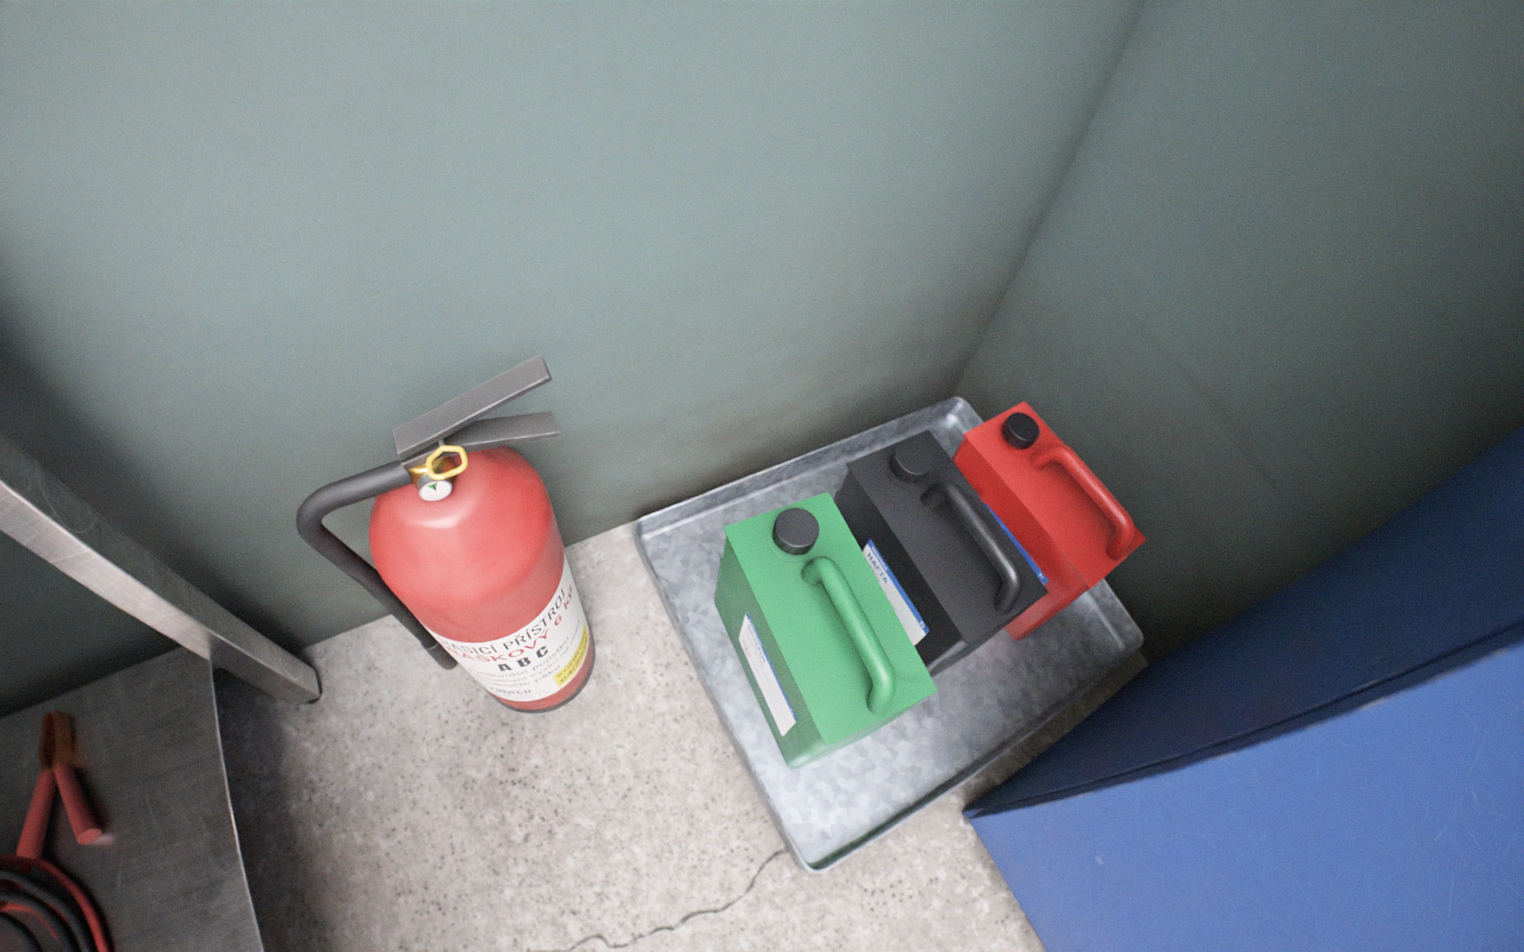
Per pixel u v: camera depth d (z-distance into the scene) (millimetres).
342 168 344
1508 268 320
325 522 588
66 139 229
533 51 349
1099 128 646
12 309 268
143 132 254
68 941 340
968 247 754
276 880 578
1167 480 740
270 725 678
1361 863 238
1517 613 172
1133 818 411
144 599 415
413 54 312
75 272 282
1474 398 375
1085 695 820
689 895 644
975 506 660
